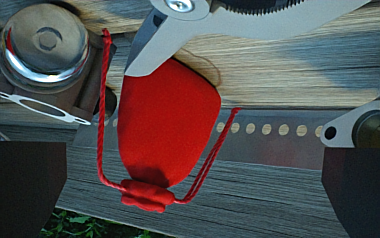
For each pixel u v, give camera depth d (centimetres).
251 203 43.2
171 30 18.4
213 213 45.2
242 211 43.4
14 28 24.0
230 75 30.5
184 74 29.6
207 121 31.1
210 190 46.5
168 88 28.4
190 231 45.8
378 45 22.1
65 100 27.2
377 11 19.4
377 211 9.0
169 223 47.7
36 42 24.8
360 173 9.7
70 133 64.3
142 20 25.8
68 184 59.8
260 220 42.0
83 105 28.5
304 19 15.7
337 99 29.9
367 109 21.8
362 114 21.9
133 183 26.9
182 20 16.6
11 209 8.4
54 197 10.4
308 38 23.1
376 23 20.3
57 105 26.8
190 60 29.7
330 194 11.3
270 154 35.1
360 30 21.2
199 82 30.8
